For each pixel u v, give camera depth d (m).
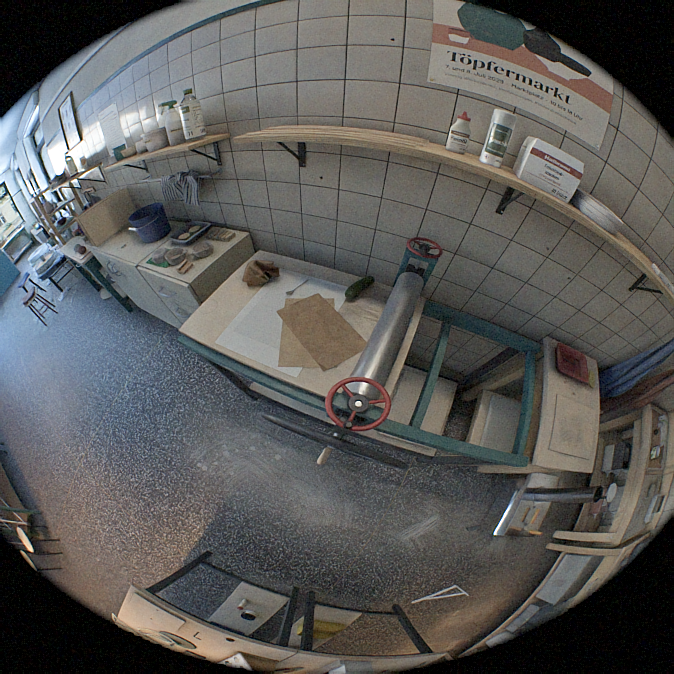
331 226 0.921
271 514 1.068
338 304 0.848
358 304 0.852
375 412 0.460
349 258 1.040
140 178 0.979
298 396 0.697
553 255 0.581
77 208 1.618
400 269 0.844
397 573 0.783
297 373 0.697
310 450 1.331
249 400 1.505
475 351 1.213
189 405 1.453
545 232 0.537
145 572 0.552
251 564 0.816
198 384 1.548
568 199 0.317
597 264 0.487
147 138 0.547
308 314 0.818
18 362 1.418
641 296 0.413
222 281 1.103
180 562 0.723
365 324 0.803
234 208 1.012
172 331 1.794
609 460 0.825
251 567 0.800
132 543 0.719
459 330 1.136
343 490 1.182
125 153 0.645
